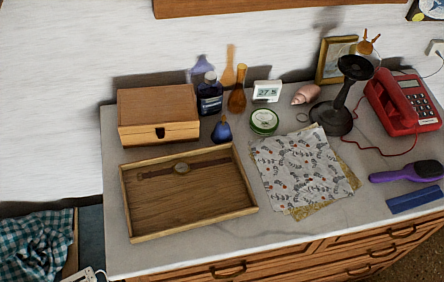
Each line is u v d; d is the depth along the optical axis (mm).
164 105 915
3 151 1119
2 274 1196
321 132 995
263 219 846
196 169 909
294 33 987
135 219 824
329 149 971
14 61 860
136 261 774
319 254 1012
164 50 938
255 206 837
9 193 1316
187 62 988
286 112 1044
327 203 878
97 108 1059
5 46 819
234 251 799
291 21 951
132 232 796
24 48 838
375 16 996
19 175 1240
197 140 961
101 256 1300
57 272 1256
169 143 951
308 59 1082
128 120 881
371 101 1068
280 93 1086
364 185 916
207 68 1022
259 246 809
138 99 922
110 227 815
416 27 1063
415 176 918
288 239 822
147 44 912
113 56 919
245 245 808
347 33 1029
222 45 966
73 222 1353
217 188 881
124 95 927
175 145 955
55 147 1161
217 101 979
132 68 964
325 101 1025
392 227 970
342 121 985
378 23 1020
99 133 1152
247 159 941
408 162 965
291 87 1104
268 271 1055
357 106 1067
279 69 1090
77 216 1372
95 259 1293
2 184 1260
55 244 1284
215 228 827
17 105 979
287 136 989
